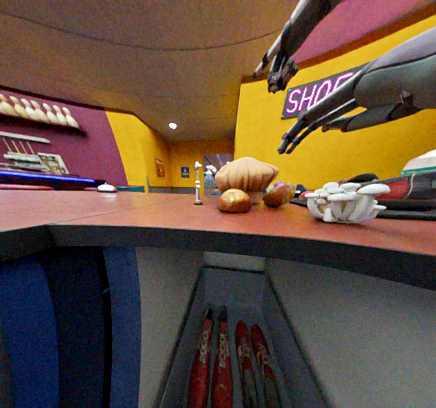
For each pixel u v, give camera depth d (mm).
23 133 3382
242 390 549
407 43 143
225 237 149
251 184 338
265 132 2055
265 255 149
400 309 245
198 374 558
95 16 1641
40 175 2616
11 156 3502
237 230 153
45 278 198
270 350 654
